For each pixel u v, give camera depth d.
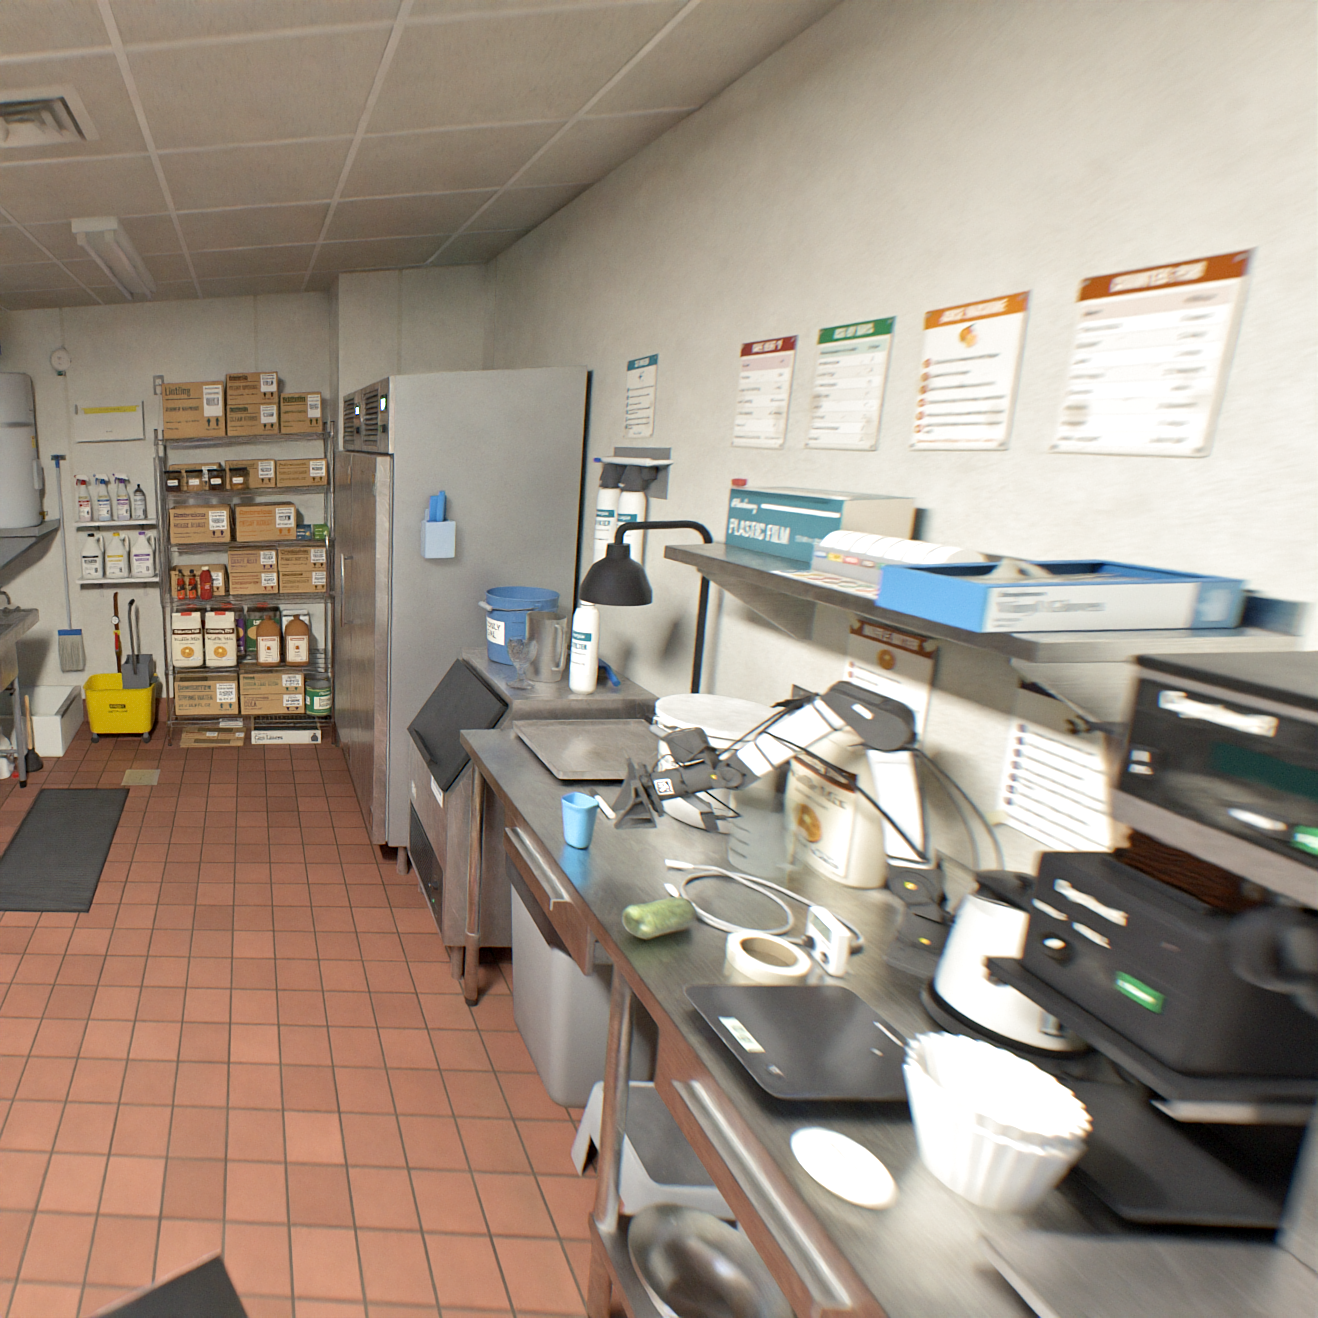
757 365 1.878
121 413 4.678
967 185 1.328
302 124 2.090
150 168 2.373
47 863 3.416
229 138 2.165
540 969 2.112
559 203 2.948
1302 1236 0.777
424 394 2.787
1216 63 0.986
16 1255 1.766
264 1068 2.258
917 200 1.427
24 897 3.160
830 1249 0.853
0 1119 2.127
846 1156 0.919
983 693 1.320
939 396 1.386
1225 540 0.988
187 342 4.646
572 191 2.804
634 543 2.390
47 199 2.625
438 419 2.800
